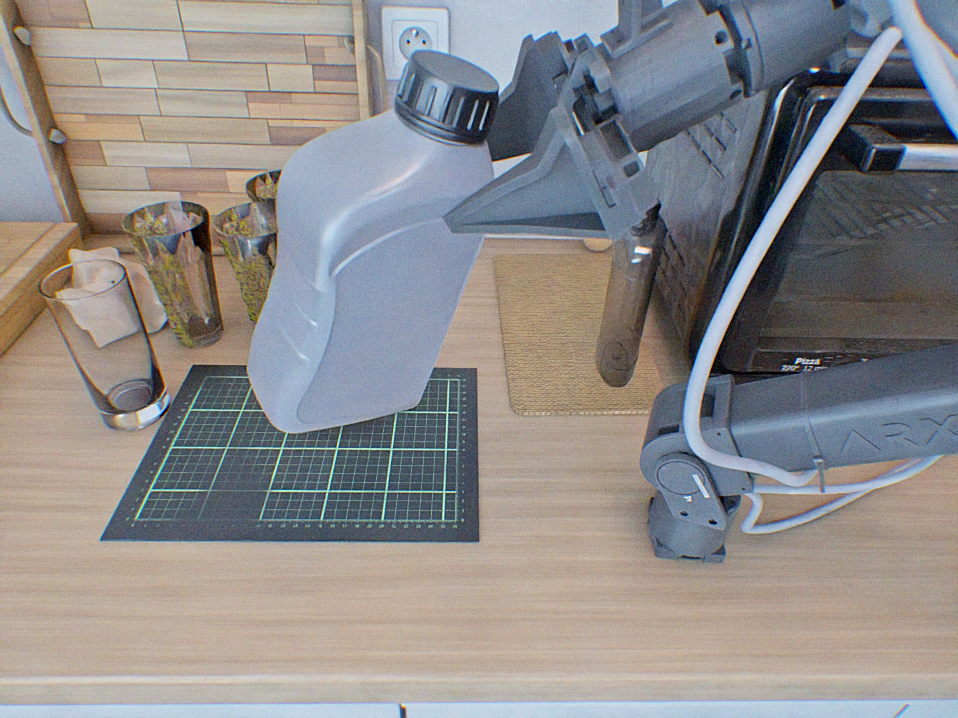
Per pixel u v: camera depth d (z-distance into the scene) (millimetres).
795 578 509
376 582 494
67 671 435
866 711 518
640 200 274
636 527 542
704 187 611
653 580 503
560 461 597
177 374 675
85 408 632
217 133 806
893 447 393
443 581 497
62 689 437
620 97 306
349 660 447
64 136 791
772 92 475
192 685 437
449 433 617
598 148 281
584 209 319
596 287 827
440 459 591
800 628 476
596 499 564
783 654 460
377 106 820
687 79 300
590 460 600
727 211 550
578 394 665
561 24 766
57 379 663
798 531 544
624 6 302
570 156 300
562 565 511
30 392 647
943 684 458
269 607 475
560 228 313
